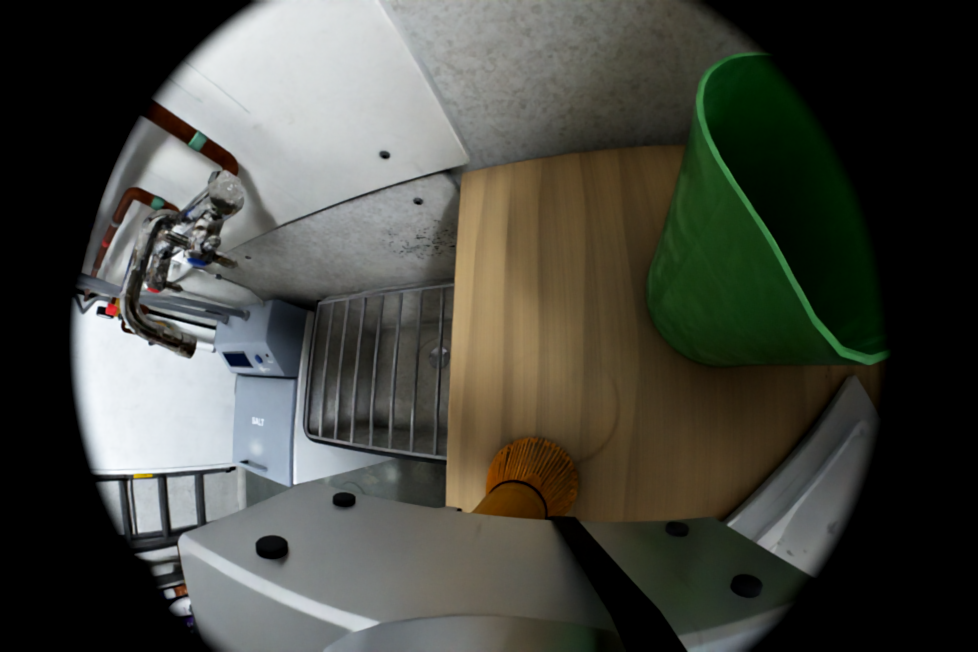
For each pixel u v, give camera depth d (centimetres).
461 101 19.9
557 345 19.5
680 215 9.2
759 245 5.3
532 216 21.9
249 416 67.3
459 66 16.7
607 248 19.6
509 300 21.2
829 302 9.5
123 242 29.8
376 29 12.3
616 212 19.8
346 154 23.1
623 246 19.2
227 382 99.5
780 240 12.8
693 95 16.2
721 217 6.5
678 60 13.7
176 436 76.3
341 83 15.9
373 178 26.6
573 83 17.6
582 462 17.5
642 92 17.2
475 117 21.5
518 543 5.7
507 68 16.8
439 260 46.5
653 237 18.6
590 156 21.4
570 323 19.5
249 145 19.9
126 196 17.7
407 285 56.6
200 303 49.3
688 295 10.8
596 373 18.3
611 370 18.0
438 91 18.4
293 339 63.9
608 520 16.2
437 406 47.9
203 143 15.7
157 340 18.3
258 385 67.9
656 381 17.0
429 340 76.9
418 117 19.7
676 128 19.8
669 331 15.2
